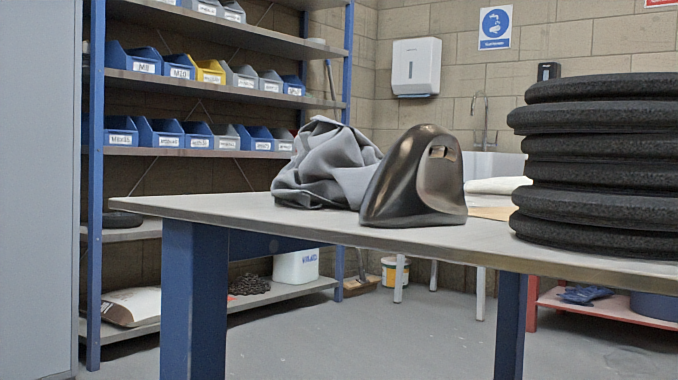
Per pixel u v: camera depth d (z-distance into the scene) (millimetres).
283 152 2906
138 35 2647
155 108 2742
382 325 2925
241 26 2638
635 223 309
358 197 504
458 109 3722
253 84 2771
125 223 2332
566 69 3318
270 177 3363
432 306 3332
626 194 322
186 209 486
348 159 527
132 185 2675
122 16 2463
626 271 286
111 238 2211
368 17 3990
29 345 1907
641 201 305
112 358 2333
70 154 1970
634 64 3108
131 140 2318
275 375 2222
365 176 517
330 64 3633
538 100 376
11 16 1797
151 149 2319
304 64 3464
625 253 321
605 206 311
